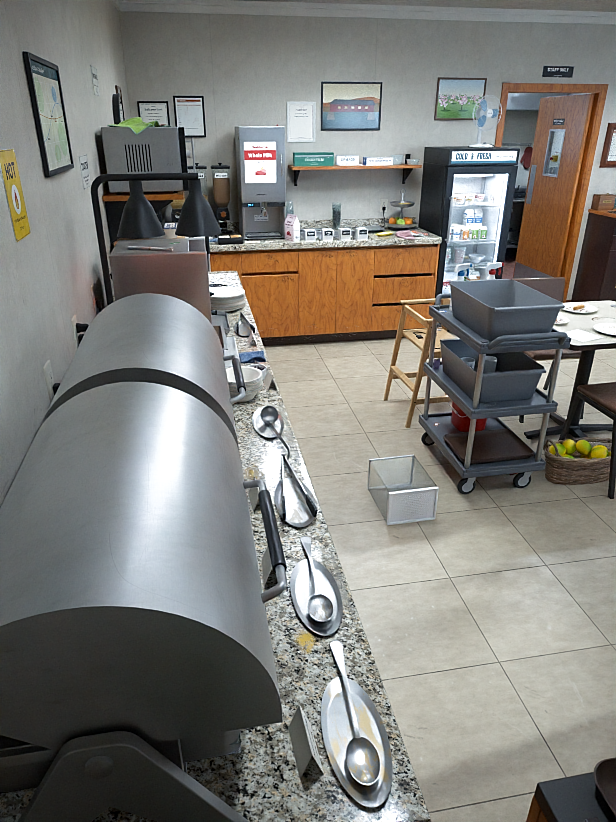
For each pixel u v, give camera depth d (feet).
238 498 3.246
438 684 6.842
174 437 3.212
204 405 3.856
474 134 17.661
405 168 17.633
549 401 9.688
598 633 7.522
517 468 10.097
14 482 3.141
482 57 16.791
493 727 6.353
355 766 2.896
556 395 14.130
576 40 17.034
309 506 4.791
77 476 2.737
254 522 4.704
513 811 5.575
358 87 16.537
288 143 16.869
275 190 15.738
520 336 8.784
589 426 12.313
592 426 12.328
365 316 17.246
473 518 9.725
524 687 6.803
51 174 6.036
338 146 17.138
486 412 9.491
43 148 5.841
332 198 17.737
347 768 2.898
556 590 8.218
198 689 2.247
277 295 16.515
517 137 27.615
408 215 18.359
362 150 17.301
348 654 3.529
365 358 16.397
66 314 6.442
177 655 2.154
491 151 15.986
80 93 8.433
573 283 20.372
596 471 10.449
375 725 3.105
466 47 16.608
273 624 3.742
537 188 21.040
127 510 2.500
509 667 7.054
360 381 14.928
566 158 19.294
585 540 9.204
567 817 2.572
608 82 17.694
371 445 11.947
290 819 2.691
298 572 4.165
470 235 17.431
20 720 2.156
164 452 3.022
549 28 16.773
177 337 4.720
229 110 16.247
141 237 6.984
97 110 9.952
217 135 16.461
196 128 16.268
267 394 6.939
